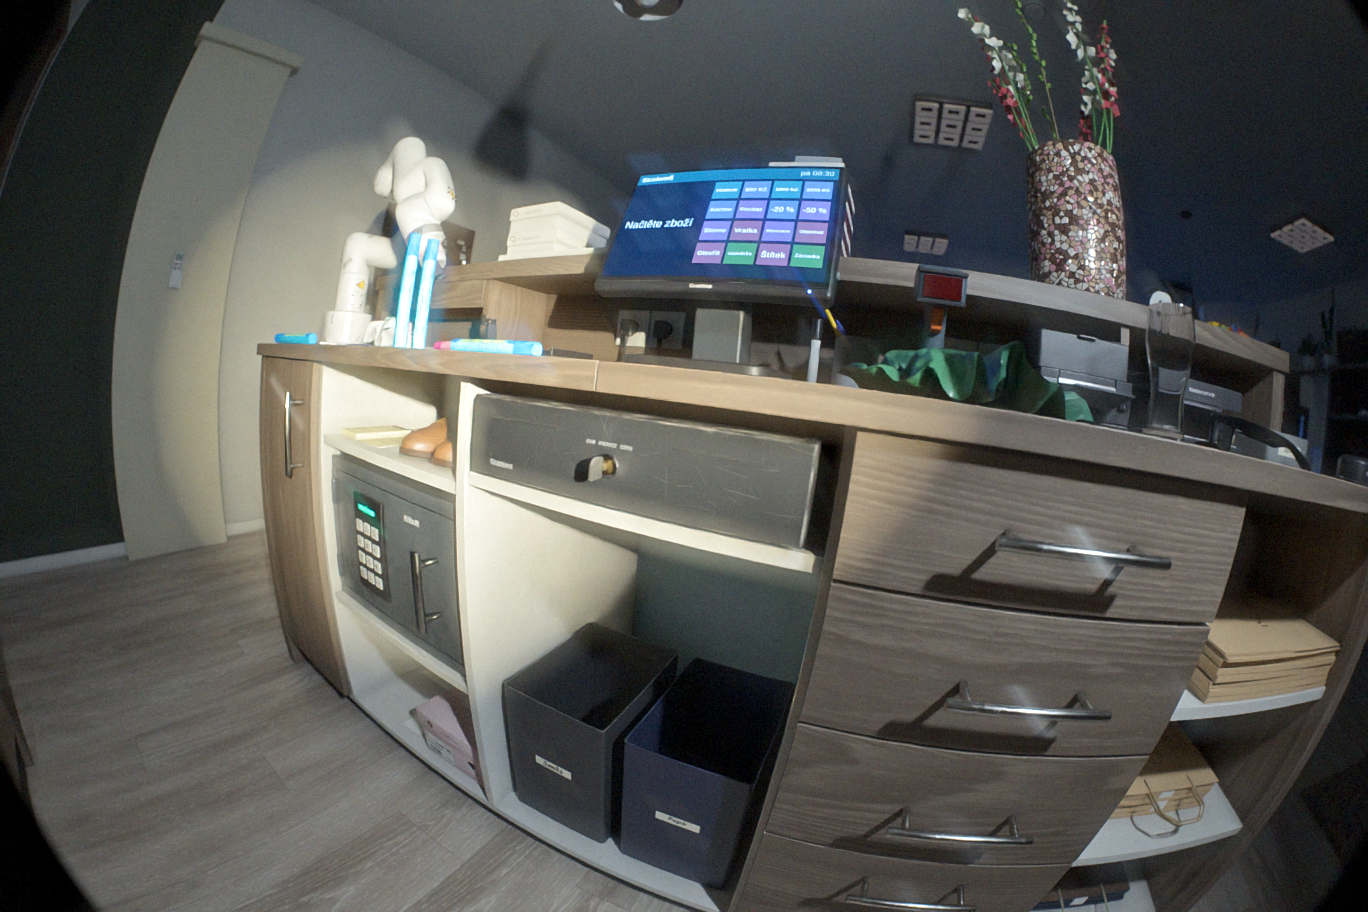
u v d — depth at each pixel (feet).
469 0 4.747
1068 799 0.993
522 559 2.287
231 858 0.891
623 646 2.827
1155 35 2.734
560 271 2.921
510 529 2.180
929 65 5.752
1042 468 1.064
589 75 7.384
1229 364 1.685
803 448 1.337
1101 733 0.970
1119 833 1.037
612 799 2.022
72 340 1.879
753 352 3.227
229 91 2.983
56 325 1.551
